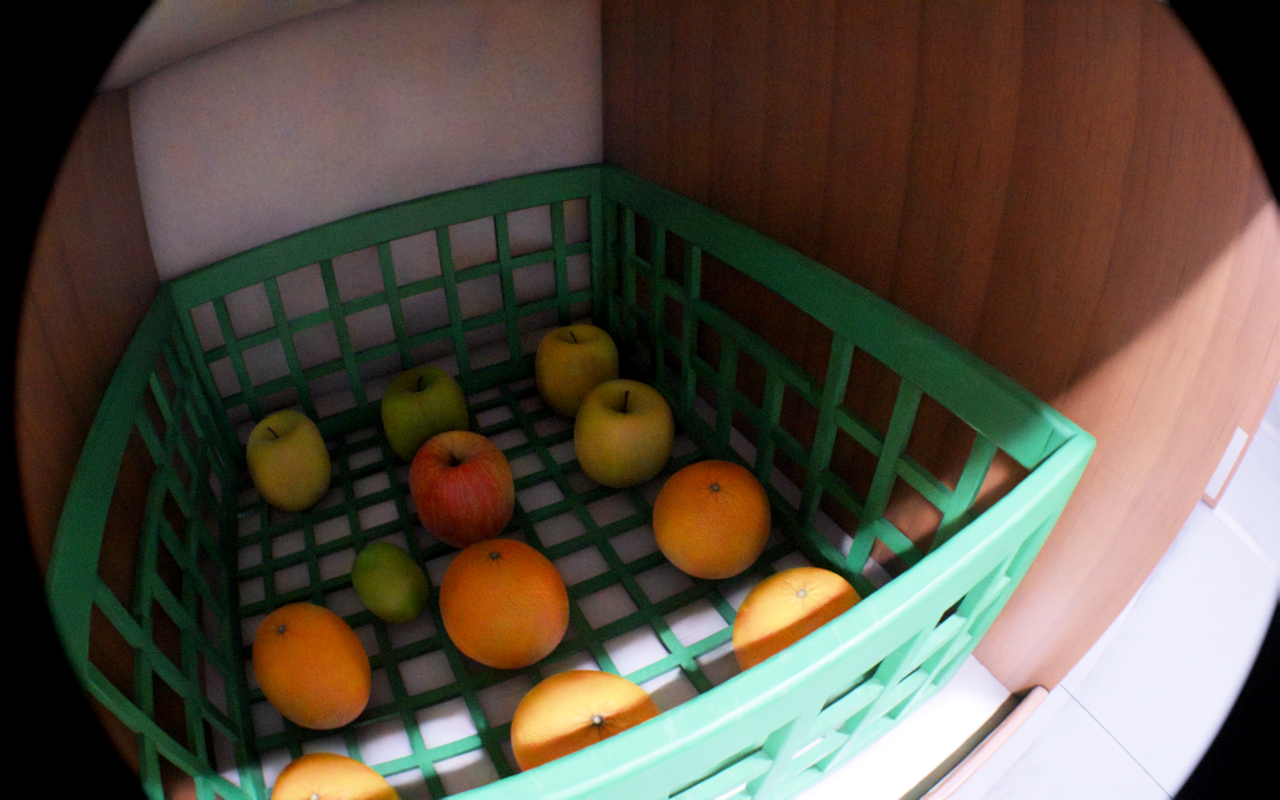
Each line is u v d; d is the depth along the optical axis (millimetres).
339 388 573
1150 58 133
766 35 331
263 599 349
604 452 426
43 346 173
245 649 305
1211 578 801
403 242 534
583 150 580
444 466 379
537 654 303
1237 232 127
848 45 280
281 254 395
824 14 283
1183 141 137
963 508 266
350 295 531
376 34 406
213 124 361
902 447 300
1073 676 716
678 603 369
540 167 568
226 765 232
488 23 455
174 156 351
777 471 480
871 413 368
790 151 357
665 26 420
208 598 291
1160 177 155
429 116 480
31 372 157
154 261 383
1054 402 242
